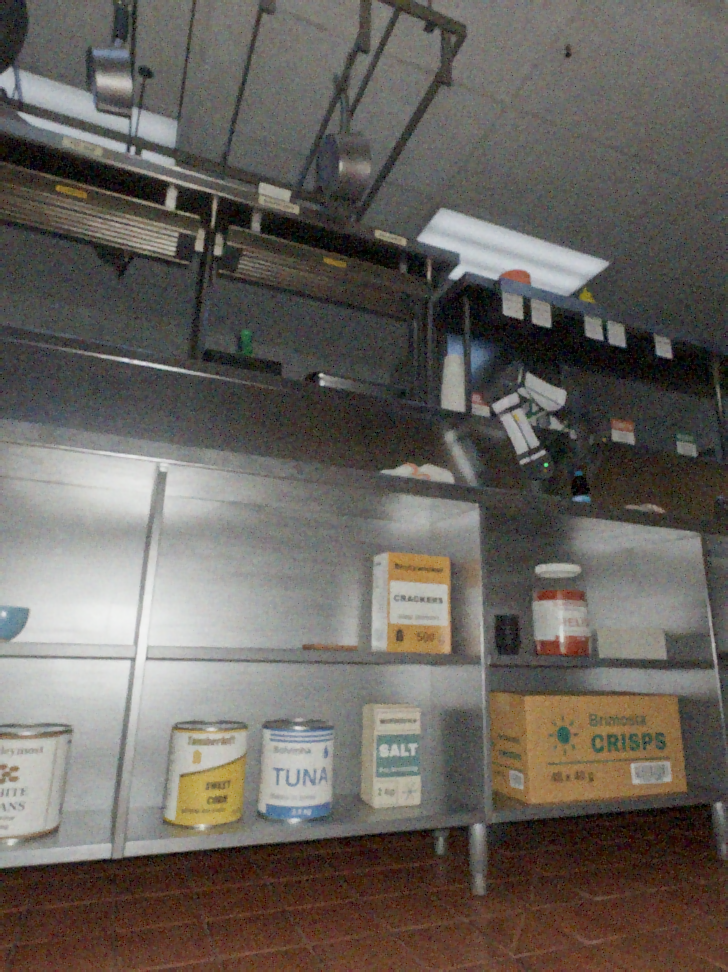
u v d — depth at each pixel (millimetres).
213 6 2197
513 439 1775
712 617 1739
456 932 1156
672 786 1584
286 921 1182
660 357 2524
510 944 1112
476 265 3625
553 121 2632
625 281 3739
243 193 1655
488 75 2433
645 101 2531
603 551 1971
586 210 3153
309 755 1264
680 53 2327
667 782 1581
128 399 1514
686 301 3931
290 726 1306
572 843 1727
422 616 1508
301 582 1563
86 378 1487
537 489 1719
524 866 1527
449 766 1499
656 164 2847
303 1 2173
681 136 2694
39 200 1603
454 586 1584
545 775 1451
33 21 2267
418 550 1714
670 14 2186
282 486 1379
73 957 1026
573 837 1786
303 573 1571
